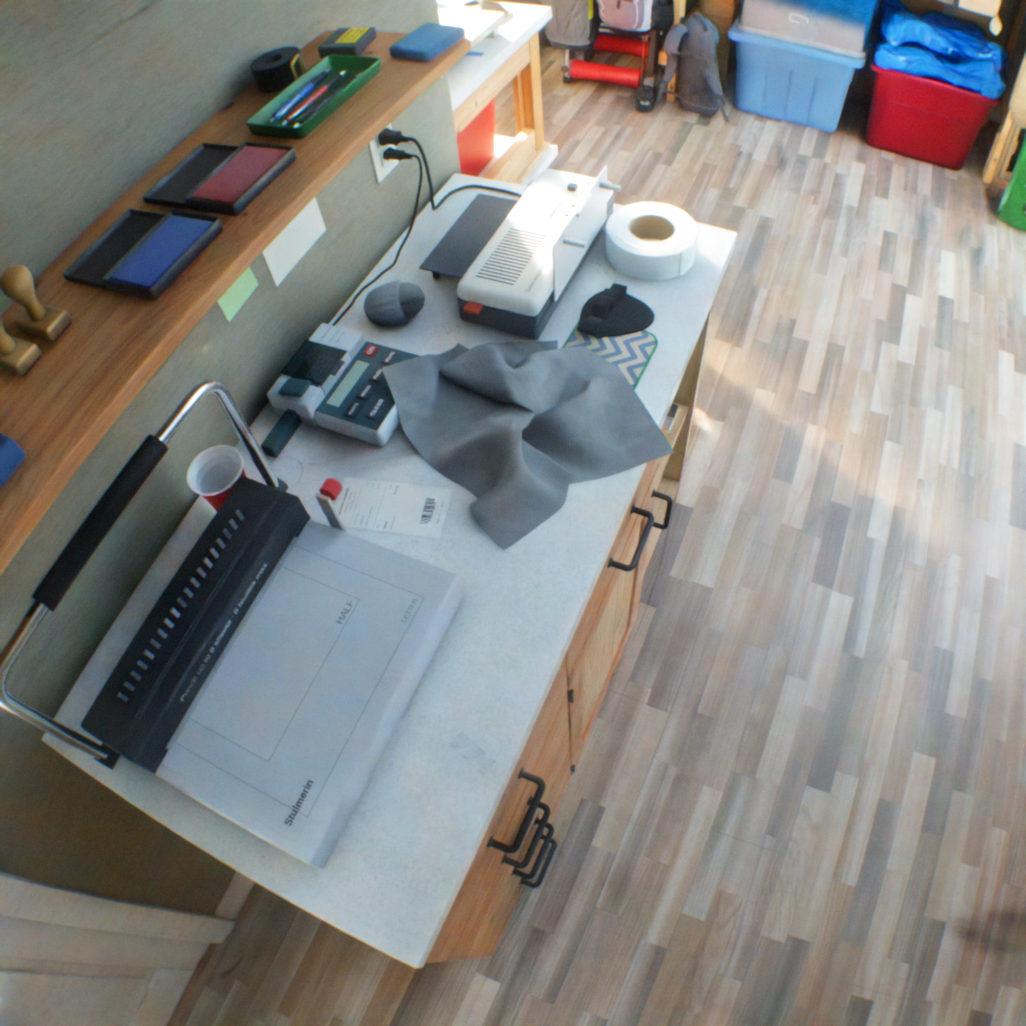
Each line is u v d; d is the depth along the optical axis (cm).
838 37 265.9
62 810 94.3
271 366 114.1
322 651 84.8
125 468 69.1
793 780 163.5
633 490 102.7
